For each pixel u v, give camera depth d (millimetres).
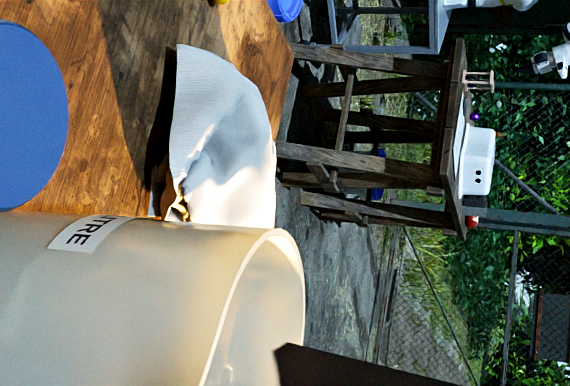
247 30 629
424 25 6165
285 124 3238
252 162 498
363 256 5080
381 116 3629
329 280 4230
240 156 494
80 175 413
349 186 3071
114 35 434
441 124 2711
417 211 3497
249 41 635
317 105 3688
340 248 4418
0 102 186
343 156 2852
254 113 505
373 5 4696
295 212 3492
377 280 5659
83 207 419
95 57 417
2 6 342
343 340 4713
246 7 622
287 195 3353
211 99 479
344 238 4494
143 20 464
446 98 2737
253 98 504
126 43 447
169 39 499
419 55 6367
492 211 5565
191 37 530
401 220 3687
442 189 2797
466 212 3308
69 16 391
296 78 3329
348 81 3099
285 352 57
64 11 387
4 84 186
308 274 3800
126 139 457
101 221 289
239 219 511
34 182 201
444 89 2949
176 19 506
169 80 504
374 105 4566
